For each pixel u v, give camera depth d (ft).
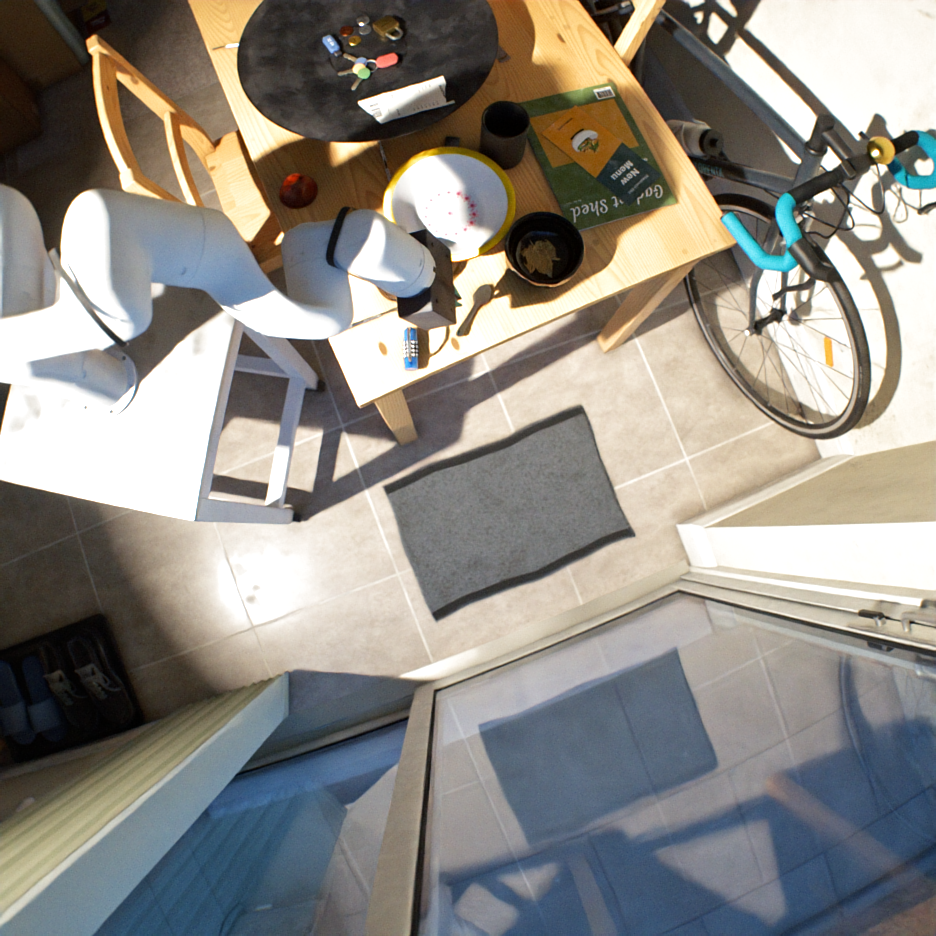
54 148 5.970
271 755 5.249
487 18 3.358
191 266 1.852
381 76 3.411
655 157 3.516
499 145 3.217
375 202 3.421
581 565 5.638
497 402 5.783
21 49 5.437
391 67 3.421
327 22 3.439
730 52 4.701
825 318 5.098
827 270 2.859
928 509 2.656
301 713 5.399
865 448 5.176
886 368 4.551
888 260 4.079
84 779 3.282
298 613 5.507
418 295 2.620
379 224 2.161
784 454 5.820
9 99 5.343
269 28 3.337
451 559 5.589
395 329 3.338
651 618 4.776
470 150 3.308
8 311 1.542
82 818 2.441
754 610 3.839
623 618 5.148
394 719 5.155
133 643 5.412
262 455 5.658
